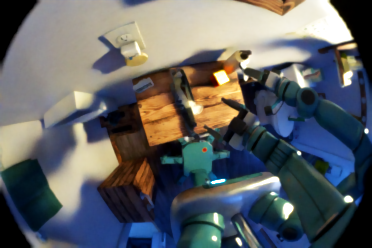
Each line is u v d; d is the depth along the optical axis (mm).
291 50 338
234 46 350
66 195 374
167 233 1510
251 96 1300
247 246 183
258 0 92
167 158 1061
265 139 201
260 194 318
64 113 312
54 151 396
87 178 628
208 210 299
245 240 206
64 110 310
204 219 276
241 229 250
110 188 689
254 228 360
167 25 193
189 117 491
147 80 403
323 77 415
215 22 202
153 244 1226
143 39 222
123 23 143
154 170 1315
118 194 700
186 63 469
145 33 201
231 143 261
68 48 120
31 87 111
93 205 563
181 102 471
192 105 505
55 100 273
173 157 1074
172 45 291
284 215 219
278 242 657
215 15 174
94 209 552
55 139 423
